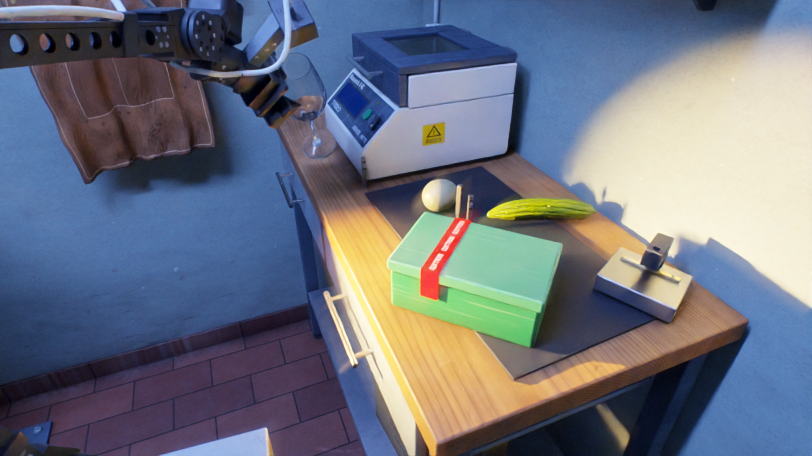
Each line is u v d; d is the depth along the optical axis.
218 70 0.671
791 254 0.624
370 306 0.702
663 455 0.918
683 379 0.744
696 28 0.679
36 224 1.357
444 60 0.932
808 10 0.551
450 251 0.662
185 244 1.560
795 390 0.657
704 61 0.678
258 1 1.290
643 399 0.936
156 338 1.696
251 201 1.573
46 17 1.066
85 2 1.086
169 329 1.698
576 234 0.853
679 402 0.785
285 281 1.786
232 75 0.678
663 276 0.709
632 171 0.841
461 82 0.963
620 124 0.844
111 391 1.625
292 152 1.137
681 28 0.700
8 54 0.366
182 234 1.538
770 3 0.585
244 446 0.649
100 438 1.482
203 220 1.542
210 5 0.648
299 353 1.761
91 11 0.425
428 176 1.035
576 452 1.197
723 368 0.755
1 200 1.293
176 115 1.268
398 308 0.698
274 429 1.507
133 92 1.202
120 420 1.534
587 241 0.835
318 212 0.949
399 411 0.674
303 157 1.112
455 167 1.070
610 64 0.836
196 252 1.589
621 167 0.863
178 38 0.572
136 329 1.647
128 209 1.434
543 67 1.004
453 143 1.030
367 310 0.712
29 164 1.276
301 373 1.686
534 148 1.093
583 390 0.591
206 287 1.670
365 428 1.245
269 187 1.572
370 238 0.844
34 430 1.482
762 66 0.609
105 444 1.466
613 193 0.894
